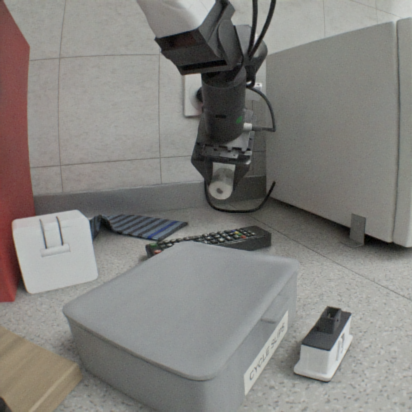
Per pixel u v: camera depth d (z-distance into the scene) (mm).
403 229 382
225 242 415
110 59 556
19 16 447
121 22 553
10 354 153
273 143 647
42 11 470
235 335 170
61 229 297
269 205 670
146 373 149
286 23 723
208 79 398
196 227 531
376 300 296
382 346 223
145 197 608
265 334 204
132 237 473
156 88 608
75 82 529
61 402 141
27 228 269
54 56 500
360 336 241
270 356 215
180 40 350
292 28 732
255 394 180
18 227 264
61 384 146
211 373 137
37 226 278
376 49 396
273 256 284
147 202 611
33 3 456
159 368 143
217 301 209
